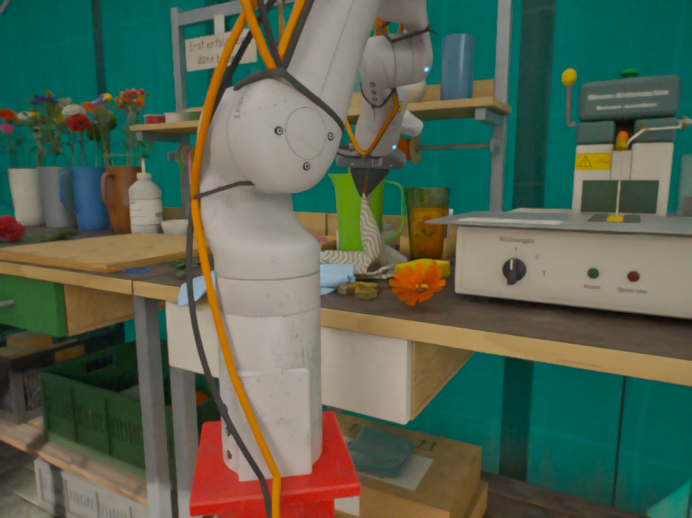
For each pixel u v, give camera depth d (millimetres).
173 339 945
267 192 416
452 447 1199
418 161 1327
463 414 1696
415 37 675
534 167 1483
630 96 865
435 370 822
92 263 1053
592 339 603
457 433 1714
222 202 429
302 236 430
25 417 1665
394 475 1077
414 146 1295
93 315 1202
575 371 1505
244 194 439
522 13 1436
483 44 1488
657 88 845
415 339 688
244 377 411
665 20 1264
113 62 2276
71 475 1591
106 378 1716
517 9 1443
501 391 1635
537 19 1422
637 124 867
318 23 386
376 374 739
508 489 1300
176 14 1700
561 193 1460
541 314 714
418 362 749
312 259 423
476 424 1690
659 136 853
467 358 989
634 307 671
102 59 2338
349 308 749
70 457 1454
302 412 425
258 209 445
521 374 1593
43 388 1519
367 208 998
